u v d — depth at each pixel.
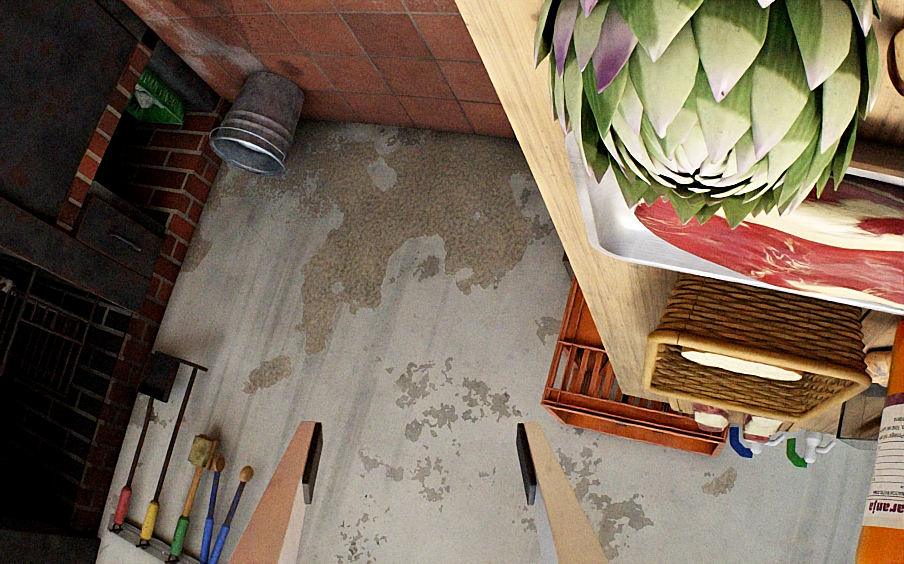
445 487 1.846
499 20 0.361
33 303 2.237
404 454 1.912
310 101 2.285
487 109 2.016
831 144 0.163
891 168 0.326
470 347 1.961
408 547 1.817
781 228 0.393
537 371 1.881
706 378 0.829
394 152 2.261
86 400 2.164
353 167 2.290
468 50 1.748
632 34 0.167
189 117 2.452
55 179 1.823
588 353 1.533
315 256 2.218
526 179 2.085
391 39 1.796
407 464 1.900
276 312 2.193
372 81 2.044
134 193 2.413
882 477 0.505
